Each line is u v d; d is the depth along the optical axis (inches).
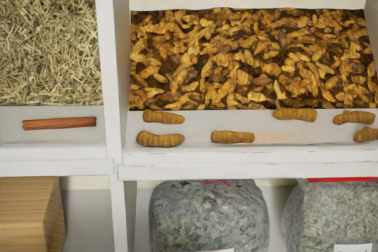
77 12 31.41
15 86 29.43
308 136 27.82
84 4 31.55
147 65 31.56
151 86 30.95
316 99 30.01
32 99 29.32
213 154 25.16
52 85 29.83
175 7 32.94
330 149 25.49
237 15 32.36
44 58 30.04
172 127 28.37
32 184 31.60
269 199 39.30
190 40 32.18
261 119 29.29
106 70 22.73
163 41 32.01
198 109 29.94
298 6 33.34
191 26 32.55
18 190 31.09
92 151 24.71
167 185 32.71
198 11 32.97
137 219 37.11
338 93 30.42
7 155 24.57
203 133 27.89
